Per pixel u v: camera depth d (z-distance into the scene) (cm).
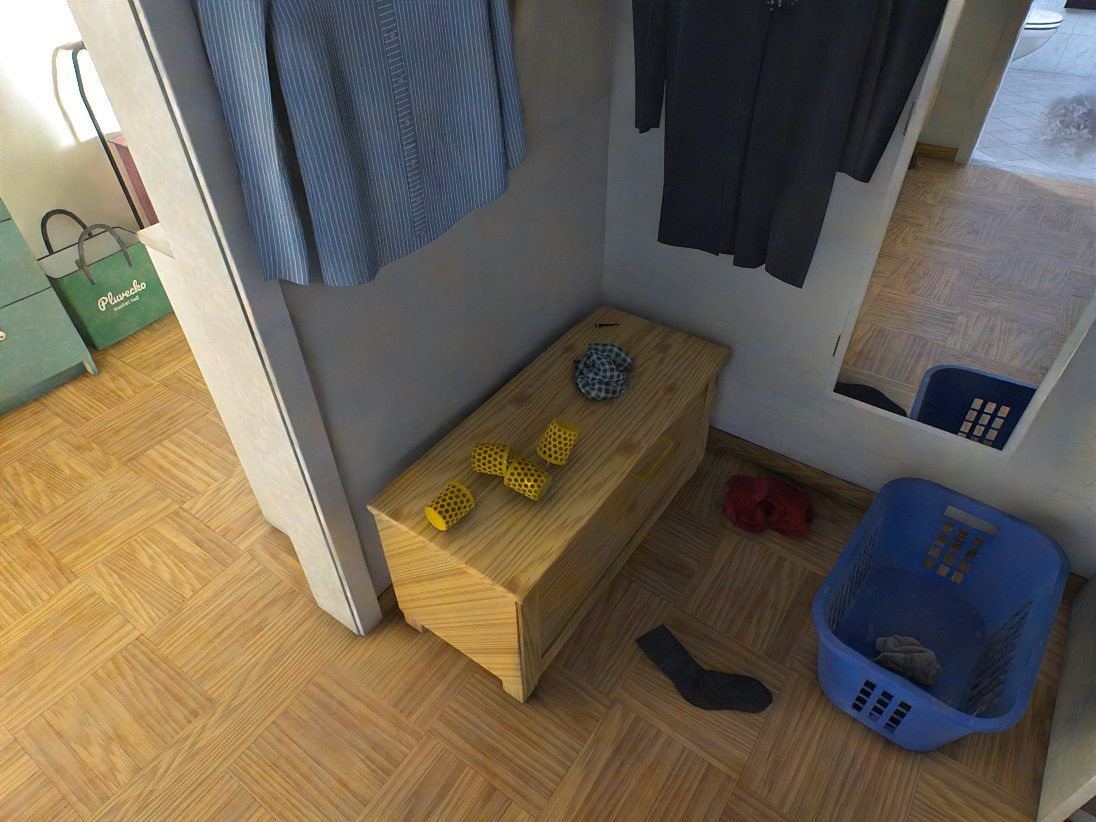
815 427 195.6
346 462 145.2
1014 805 142.0
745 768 147.9
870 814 141.0
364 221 113.5
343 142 104.1
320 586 169.3
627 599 179.3
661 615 175.6
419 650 169.9
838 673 147.6
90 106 248.0
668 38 155.6
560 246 183.8
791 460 205.7
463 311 159.2
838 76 136.9
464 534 138.2
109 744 155.2
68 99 250.9
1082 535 168.3
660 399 167.9
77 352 246.0
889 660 162.0
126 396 246.5
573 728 154.9
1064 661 163.2
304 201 113.1
